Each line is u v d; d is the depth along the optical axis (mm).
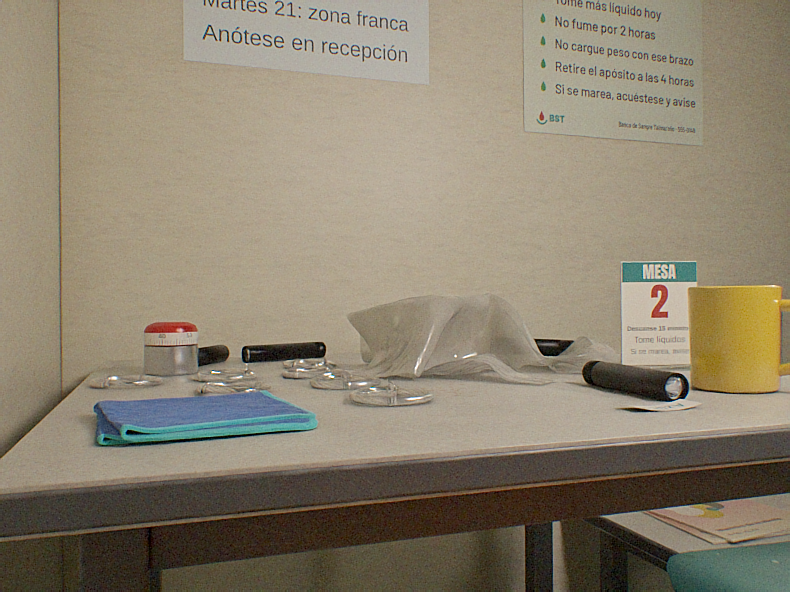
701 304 640
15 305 711
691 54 1437
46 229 921
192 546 401
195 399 550
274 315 1155
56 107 1027
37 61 860
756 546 1033
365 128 1208
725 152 1468
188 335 823
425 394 576
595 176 1362
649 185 1404
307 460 377
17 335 720
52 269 973
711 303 631
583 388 670
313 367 822
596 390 654
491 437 436
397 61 1227
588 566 1353
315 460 377
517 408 551
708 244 1452
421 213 1242
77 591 1056
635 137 1391
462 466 399
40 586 851
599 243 1364
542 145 1323
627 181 1387
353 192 1201
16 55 727
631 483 494
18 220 731
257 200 1147
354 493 379
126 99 1081
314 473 373
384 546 1217
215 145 1125
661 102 1412
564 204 1339
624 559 1262
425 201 1244
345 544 429
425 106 1245
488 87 1286
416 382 730
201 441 431
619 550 1258
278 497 367
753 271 1492
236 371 801
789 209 1526
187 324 830
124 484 344
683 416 507
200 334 1116
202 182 1118
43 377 887
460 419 502
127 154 1081
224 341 1129
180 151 1107
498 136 1293
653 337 841
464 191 1270
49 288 944
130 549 385
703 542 1073
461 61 1269
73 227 1056
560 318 1335
